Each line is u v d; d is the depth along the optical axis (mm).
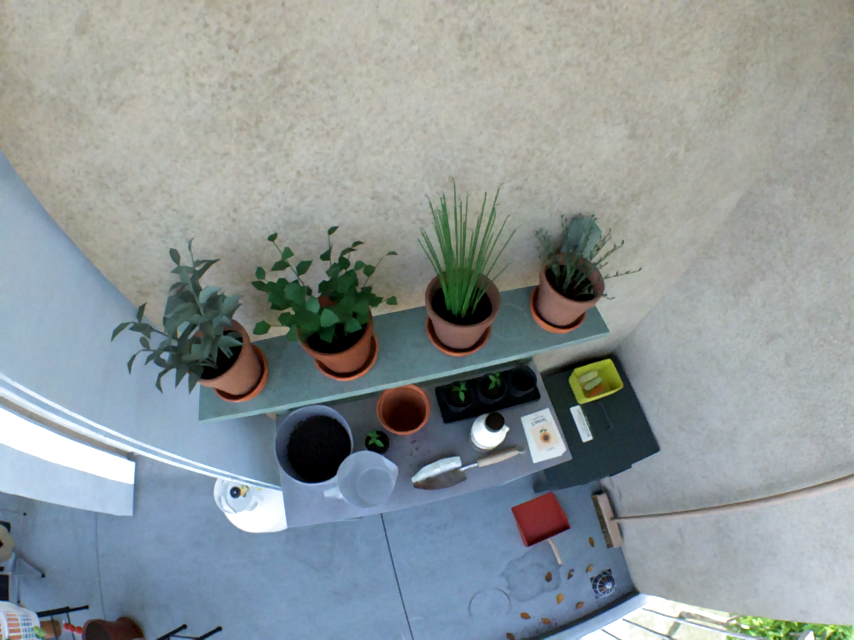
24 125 155
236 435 759
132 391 419
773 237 509
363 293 439
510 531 1387
